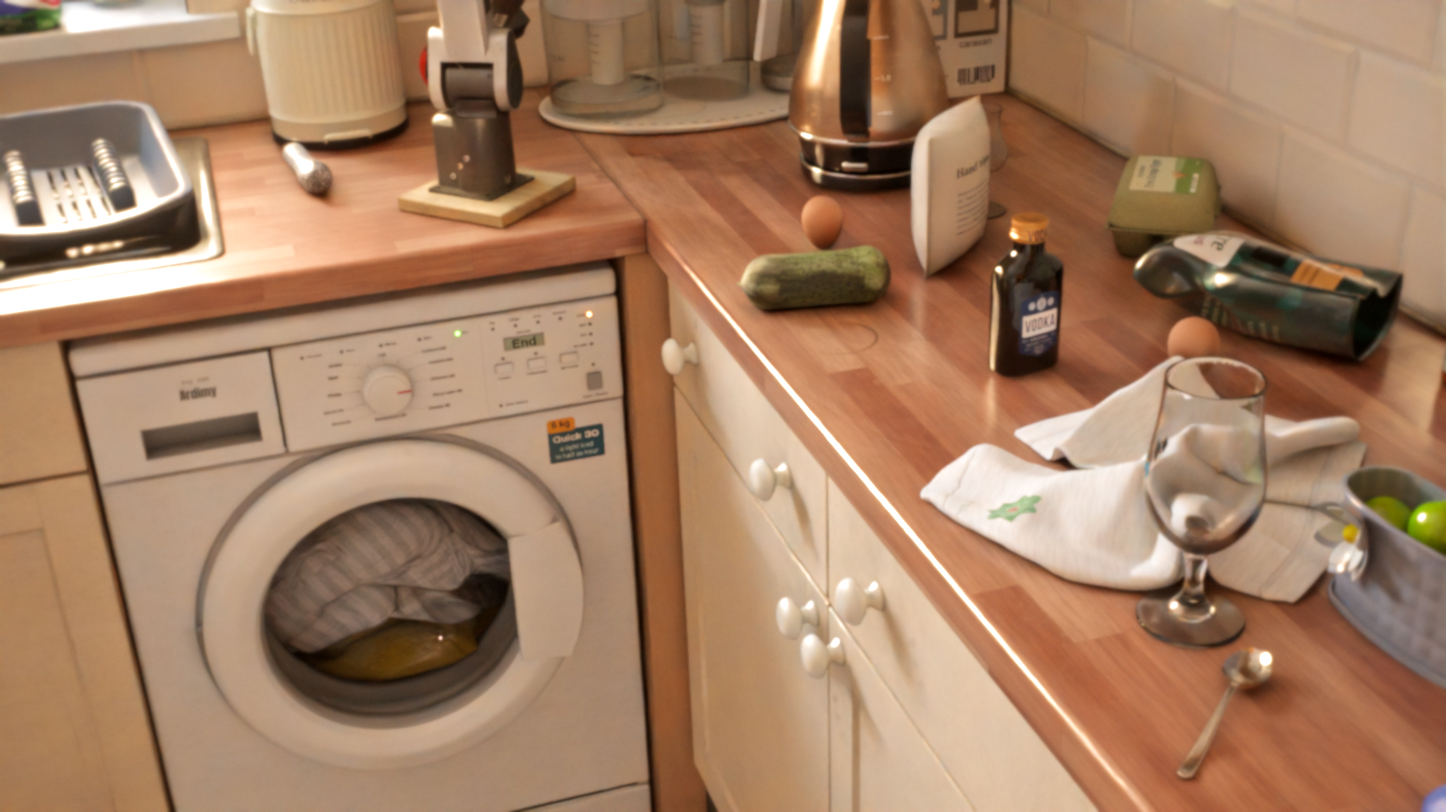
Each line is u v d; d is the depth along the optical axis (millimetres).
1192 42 1825
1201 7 1797
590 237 1850
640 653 2153
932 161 1630
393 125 2168
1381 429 1357
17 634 1865
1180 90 1863
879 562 1372
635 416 1975
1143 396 1356
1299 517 1226
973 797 1260
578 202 1922
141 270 1777
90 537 1838
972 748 1245
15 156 2020
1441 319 1520
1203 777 979
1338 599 1132
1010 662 1100
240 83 2242
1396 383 1431
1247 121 1752
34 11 2109
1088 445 1314
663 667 2141
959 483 1292
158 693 1959
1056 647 1102
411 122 2233
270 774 2053
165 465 1836
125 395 1789
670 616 2111
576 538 2047
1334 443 1308
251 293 1758
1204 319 1430
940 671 1281
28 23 2112
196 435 1863
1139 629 1117
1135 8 1923
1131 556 1177
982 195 1698
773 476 1557
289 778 2064
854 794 1553
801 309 1621
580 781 2206
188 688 1968
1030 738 1140
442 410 1911
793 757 1748
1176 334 1427
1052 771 1114
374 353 1857
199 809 2043
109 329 1728
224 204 1961
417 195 1915
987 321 1579
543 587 2004
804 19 2451
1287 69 1673
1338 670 1068
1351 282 1448
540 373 1930
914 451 1353
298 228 1878
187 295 1738
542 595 2008
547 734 2157
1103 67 2014
